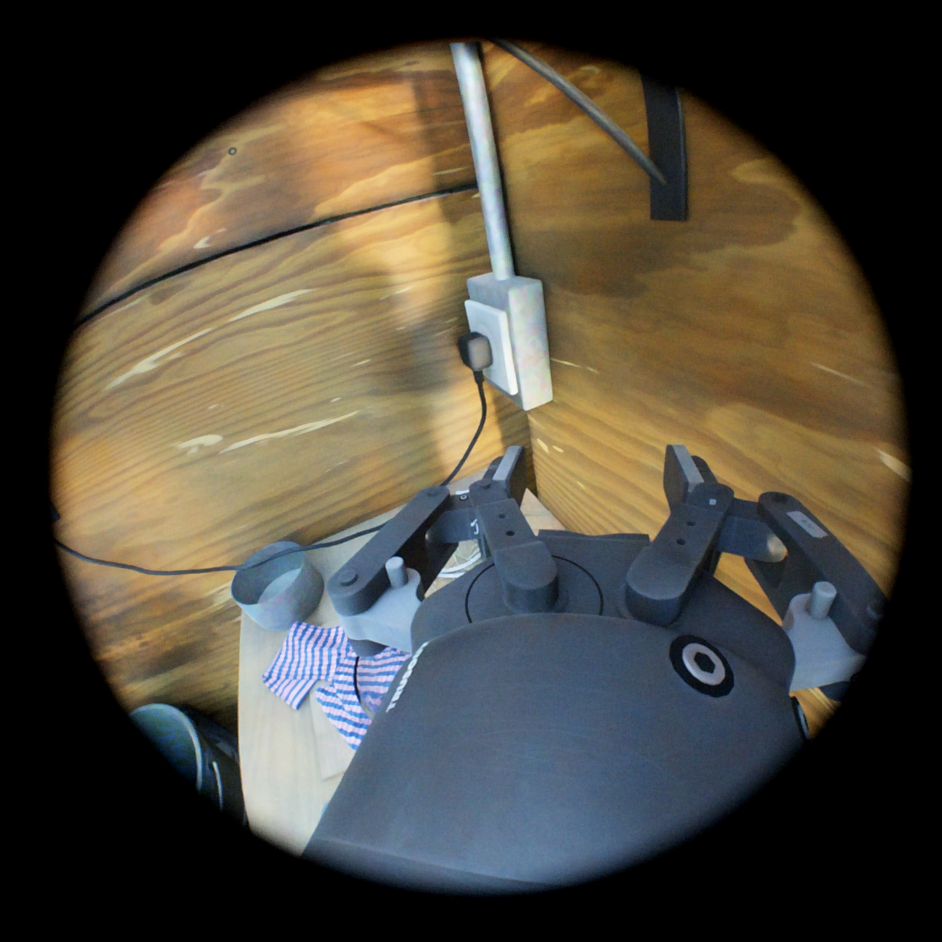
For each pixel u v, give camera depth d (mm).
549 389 391
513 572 83
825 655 66
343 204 385
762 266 157
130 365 369
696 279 193
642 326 246
